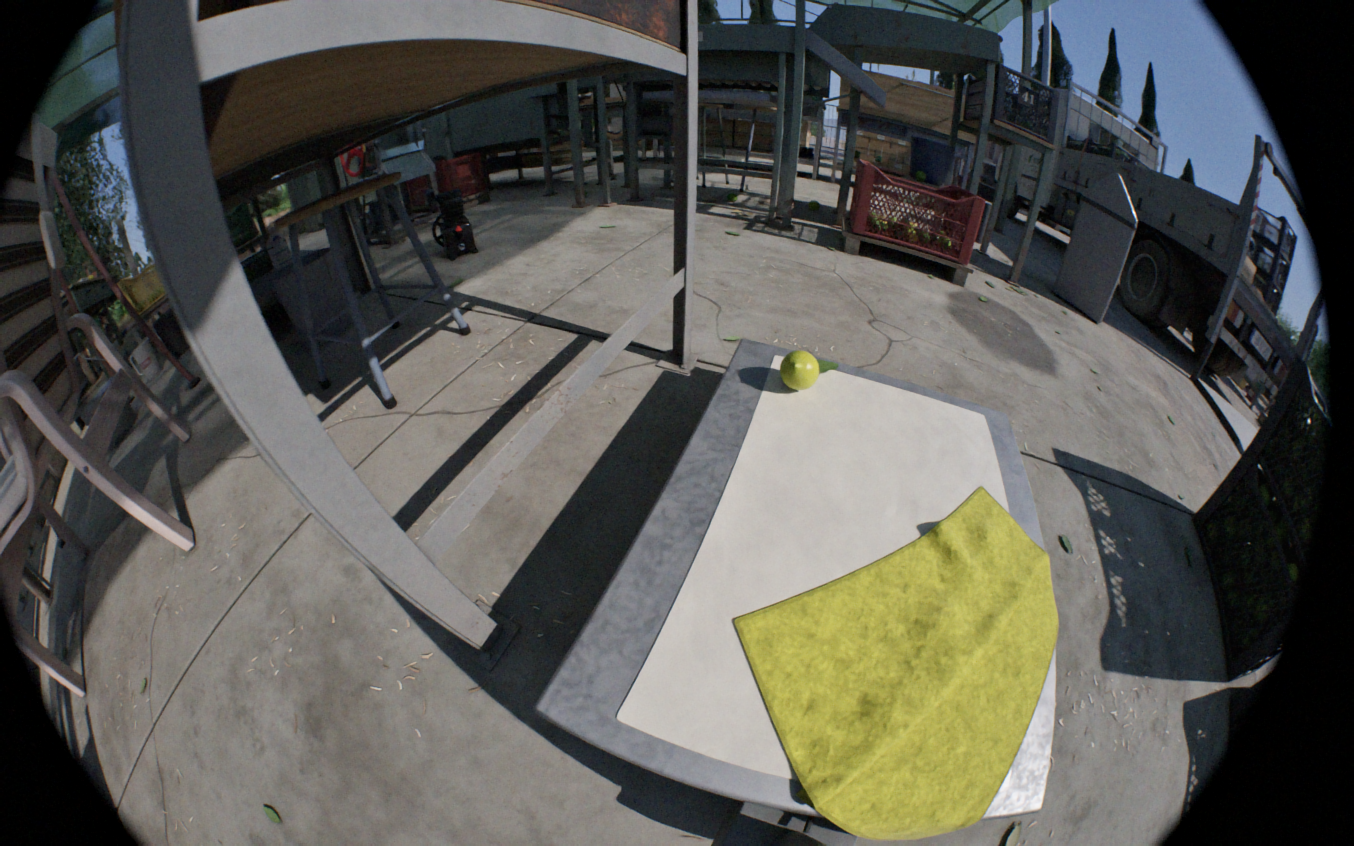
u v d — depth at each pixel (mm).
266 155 377
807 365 487
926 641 246
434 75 354
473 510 314
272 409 134
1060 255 2464
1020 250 1245
